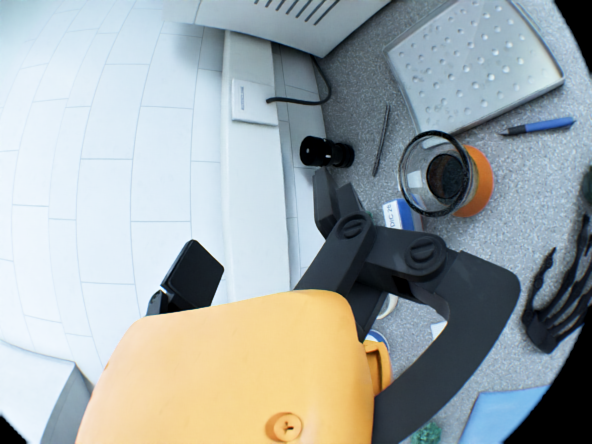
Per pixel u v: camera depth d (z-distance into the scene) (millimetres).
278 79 471
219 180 376
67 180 259
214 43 416
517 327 95
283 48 500
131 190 310
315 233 442
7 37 154
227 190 335
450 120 228
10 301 153
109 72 309
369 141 385
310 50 444
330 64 470
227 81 366
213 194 368
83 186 273
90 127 287
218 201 369
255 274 330
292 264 408
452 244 230
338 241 56
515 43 90
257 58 402
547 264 75
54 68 249
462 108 206
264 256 341
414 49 260
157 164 334
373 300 56
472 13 135
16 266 181
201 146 371
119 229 291
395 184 333
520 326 90
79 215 263
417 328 255
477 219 196
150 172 327
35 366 119
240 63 382
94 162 286
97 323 240
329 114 487
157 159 335
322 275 50
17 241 192
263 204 355
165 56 363
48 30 229
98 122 295
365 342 56
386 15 295
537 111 93
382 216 357
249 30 377
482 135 185
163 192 332
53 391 96
